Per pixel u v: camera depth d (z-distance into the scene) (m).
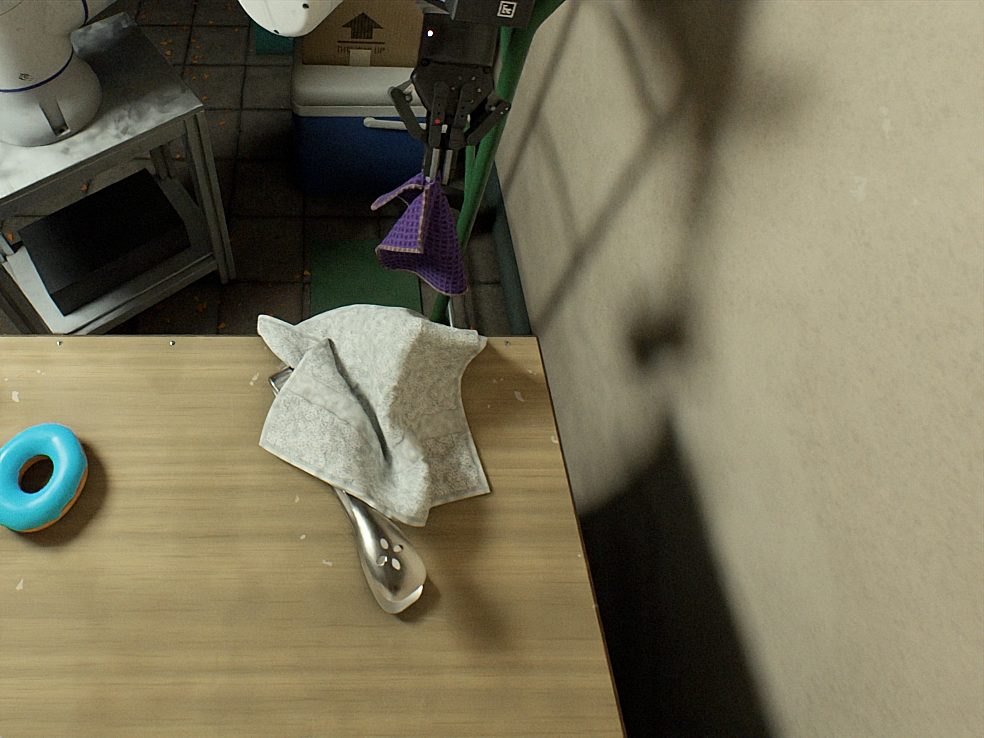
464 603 0.613
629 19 0.985
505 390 0.740
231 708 0.563
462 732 0.555
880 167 0.544
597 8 1.099
